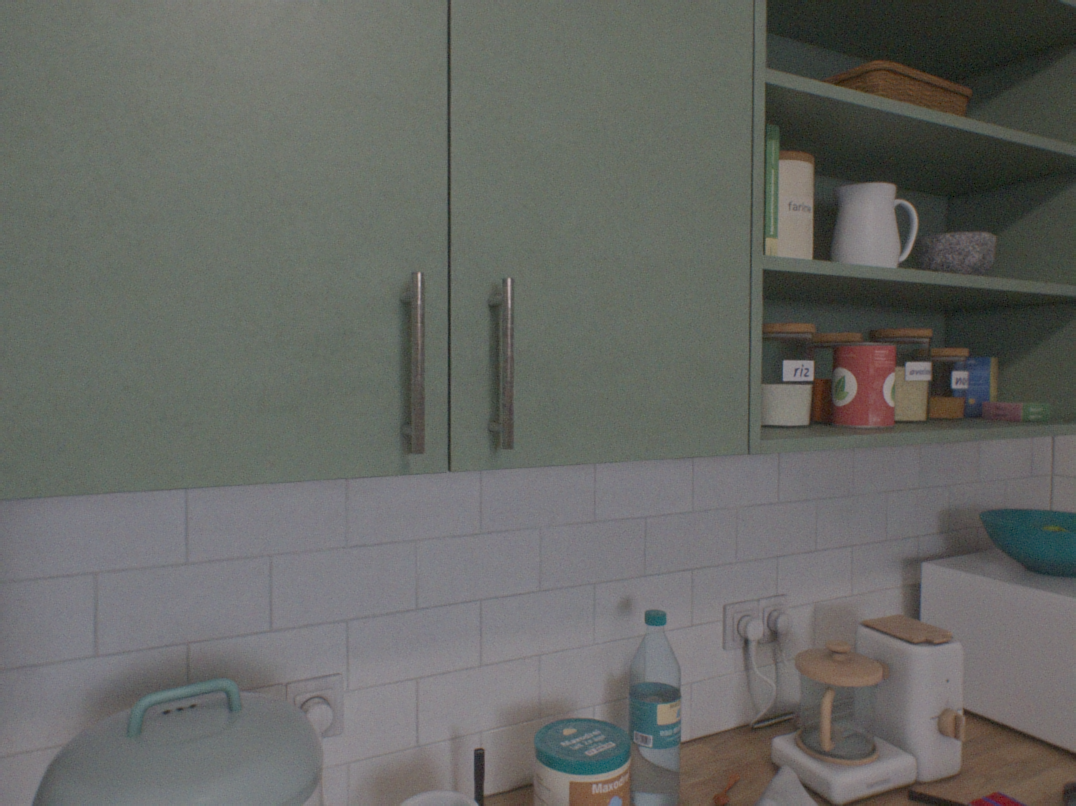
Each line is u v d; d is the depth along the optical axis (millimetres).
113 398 647
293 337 714
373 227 745
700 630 1372
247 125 689
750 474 1415
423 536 1124
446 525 1140
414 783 1129
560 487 1229
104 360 643
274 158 701
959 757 1251
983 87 1560
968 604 1463
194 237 672
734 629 1391
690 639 1362
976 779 1243
